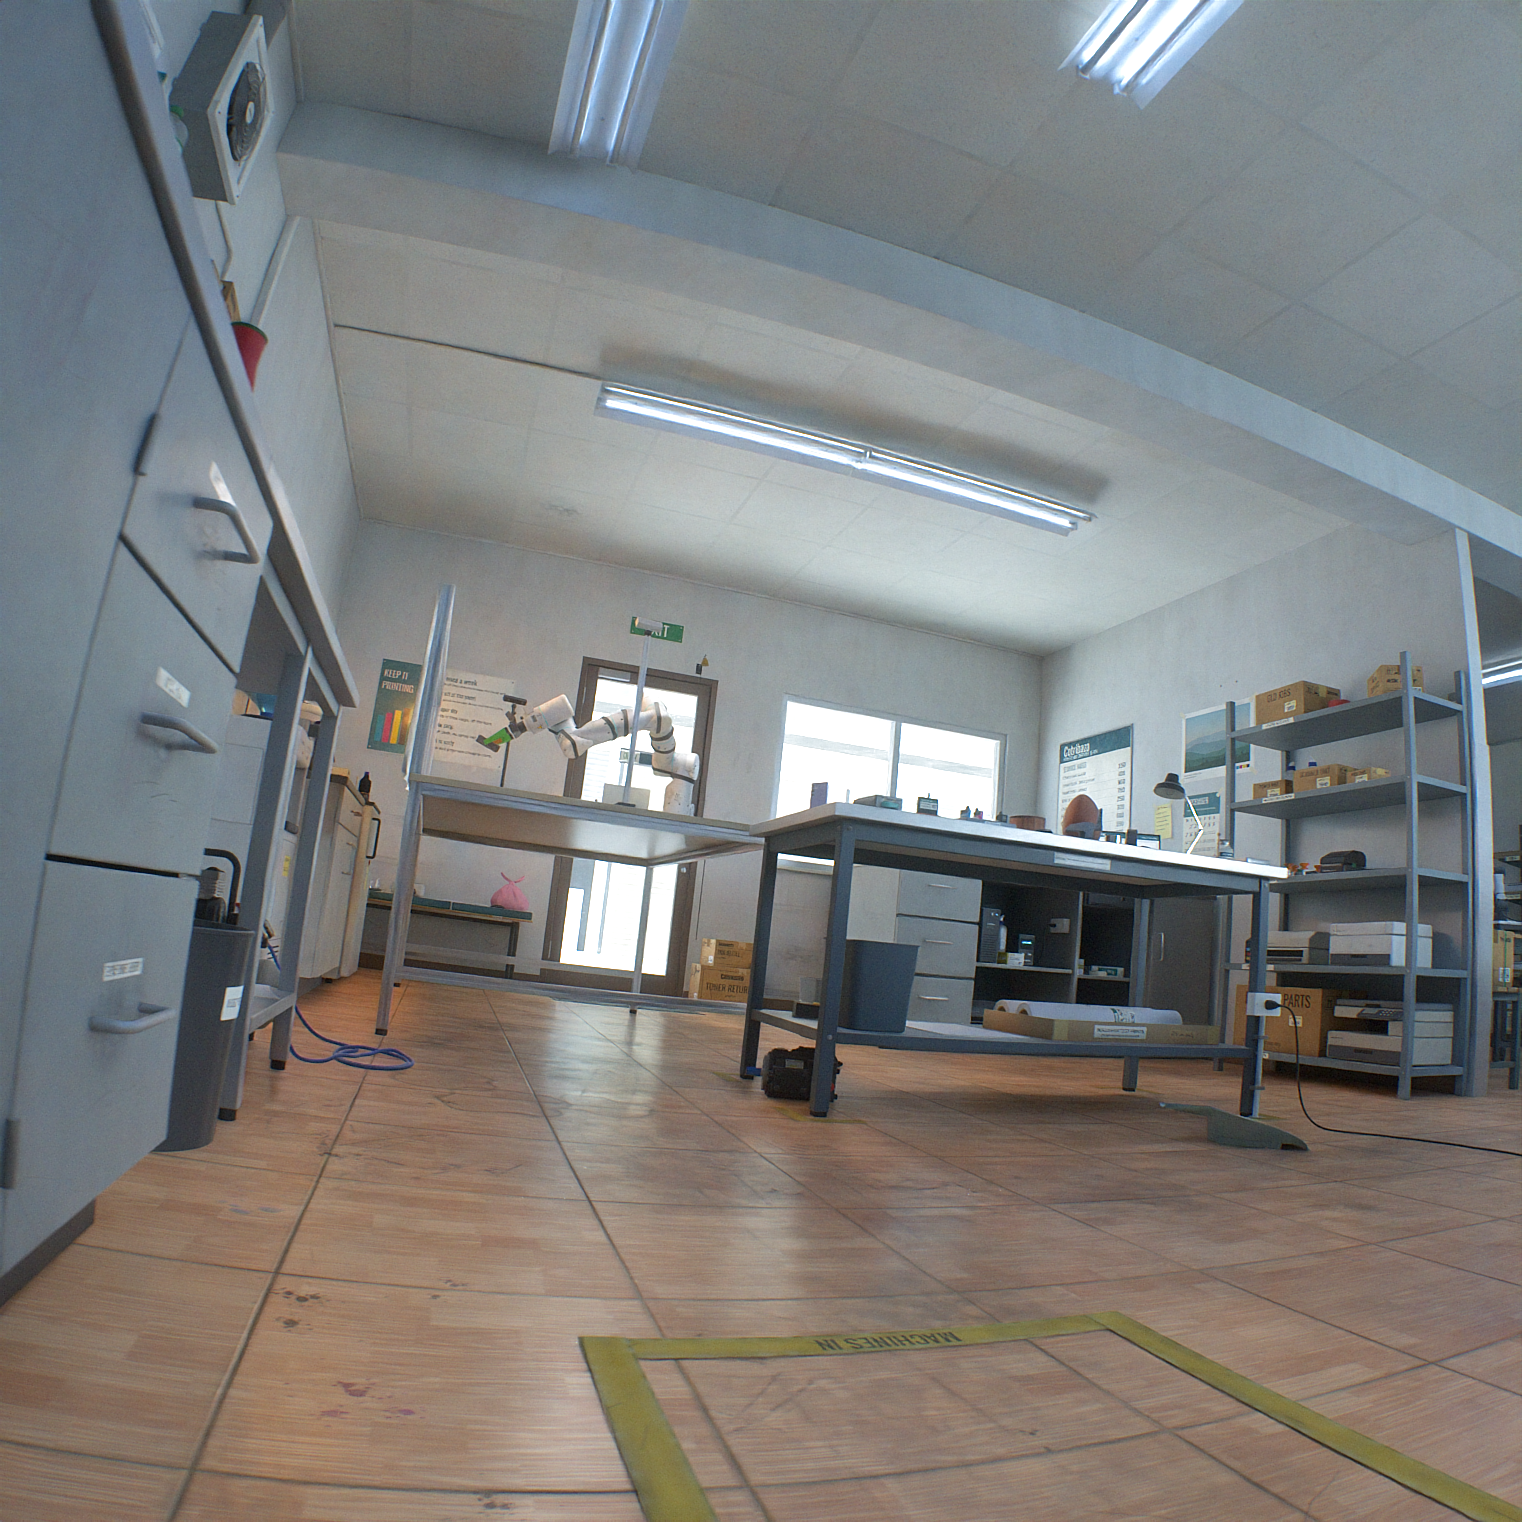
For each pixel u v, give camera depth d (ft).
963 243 9.884
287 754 5.278
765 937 9.885
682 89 8.182
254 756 10.002
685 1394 2.553
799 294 10.020
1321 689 13.955
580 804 10.249
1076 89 7.553
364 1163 4.575
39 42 1.178
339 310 12.132
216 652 3.214
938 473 14.574
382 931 18.168
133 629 2.315
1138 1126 8.251
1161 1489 2.064
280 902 10.320
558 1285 3.331
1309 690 13.892
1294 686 14.062
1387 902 12.887
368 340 12.843
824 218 9.792
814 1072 7.866
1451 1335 2.981
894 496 16.177
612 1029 13.053
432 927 18.457
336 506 16.279
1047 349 10.429
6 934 1.769
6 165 1.214
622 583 20.682
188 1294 2.625
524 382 13.753
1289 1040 12.863
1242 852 16.043
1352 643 14.252
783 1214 4.682
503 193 8.816
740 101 8.272
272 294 9.165
